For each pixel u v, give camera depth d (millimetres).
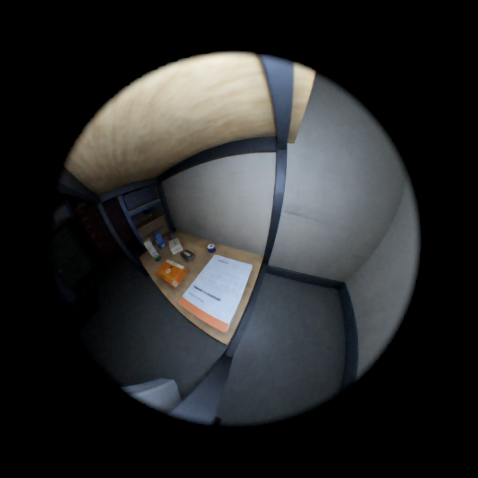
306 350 179
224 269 395
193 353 220
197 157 303
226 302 272
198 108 60
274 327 323
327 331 210
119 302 313
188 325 339
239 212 473
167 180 565
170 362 152
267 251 427
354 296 218
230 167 351
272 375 125
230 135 177
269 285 541
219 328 199
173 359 170
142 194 518
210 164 375
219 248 570
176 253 540
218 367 80
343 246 276
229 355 153
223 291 308
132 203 462
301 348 196
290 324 316
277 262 541
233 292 303
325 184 215
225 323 212
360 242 209
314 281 458
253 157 287
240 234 553
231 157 319
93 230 391
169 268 381
